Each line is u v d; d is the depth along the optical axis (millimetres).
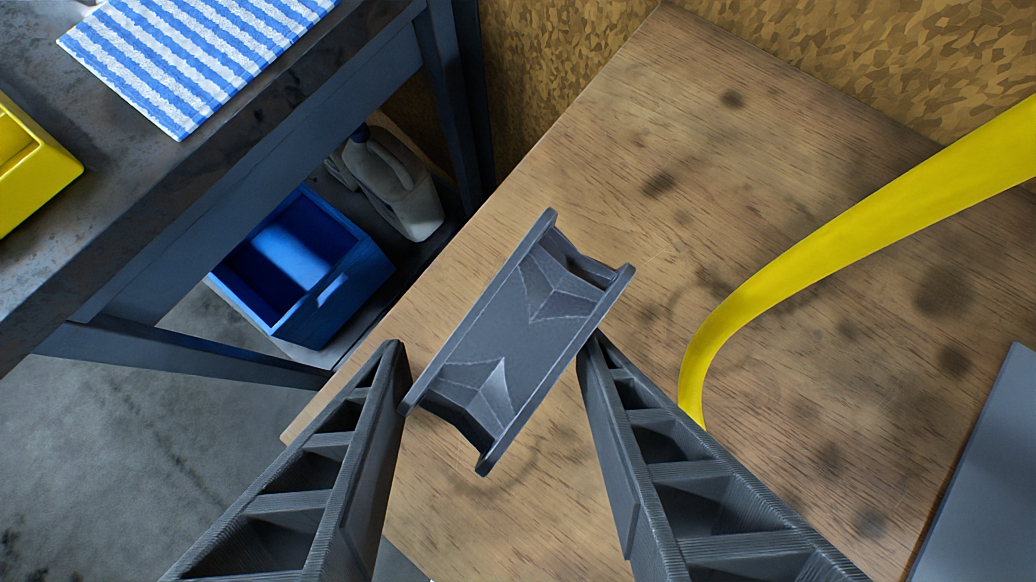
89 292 367
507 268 91
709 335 186
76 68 394
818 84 355
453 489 269
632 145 340
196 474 1115
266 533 69
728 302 165
